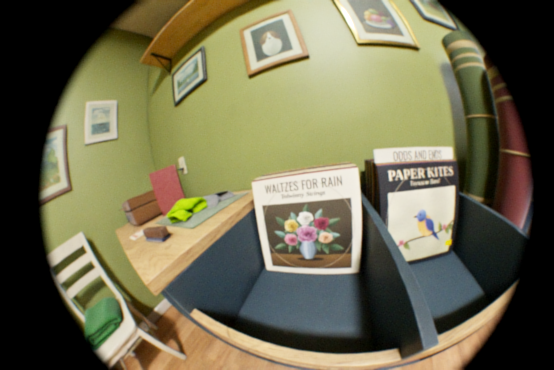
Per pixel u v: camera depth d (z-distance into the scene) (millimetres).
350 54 305
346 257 349
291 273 406
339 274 356
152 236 234
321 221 362
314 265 382
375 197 347
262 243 431
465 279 120
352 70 333
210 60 433
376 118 378
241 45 377
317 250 374
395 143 386
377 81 321
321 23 263
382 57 267
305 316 252
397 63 255
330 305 266
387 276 164
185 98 549
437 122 283
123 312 220
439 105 251
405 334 66
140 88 534
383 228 224
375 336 140
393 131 373
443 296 136
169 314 622
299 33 296
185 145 658
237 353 433
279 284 369
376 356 67
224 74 454
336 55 323
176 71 466
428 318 53
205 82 488
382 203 304
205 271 226
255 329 229
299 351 103
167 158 752
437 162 230
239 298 299
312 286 339
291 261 405
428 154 249
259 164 570
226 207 407
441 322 88
